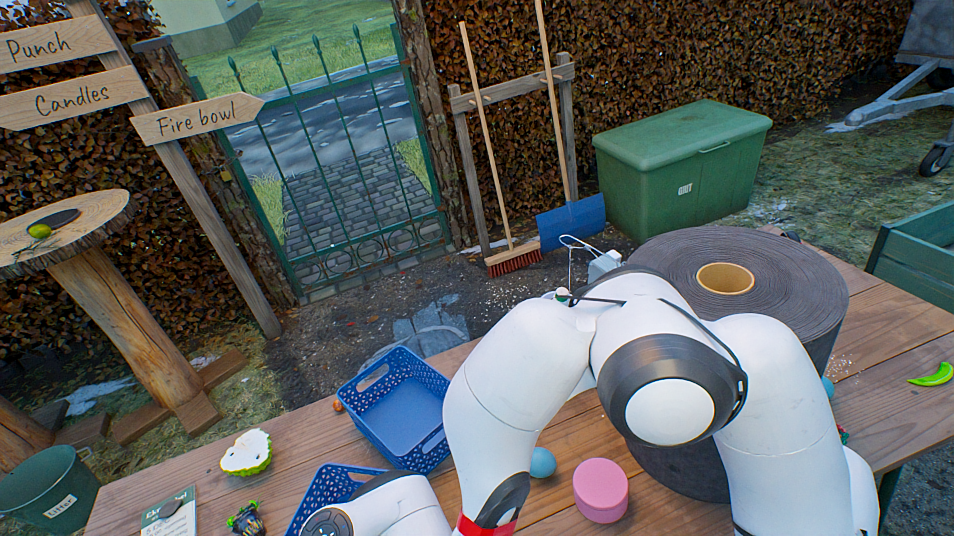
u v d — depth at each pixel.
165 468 1.191
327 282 2.987
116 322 2.107
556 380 0.453
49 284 2.520
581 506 0.897
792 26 3.352
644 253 0.860
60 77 2.125
